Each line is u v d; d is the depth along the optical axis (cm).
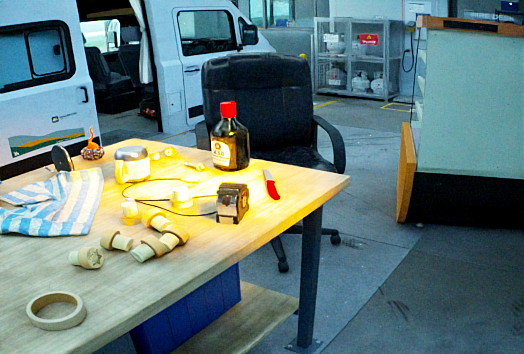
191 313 122.5
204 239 89.0
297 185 115.1
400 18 556.8
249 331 128.7
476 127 192.7
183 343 123.2
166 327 114.4
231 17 476.8
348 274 196.7
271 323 132.3
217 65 211.2
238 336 126.5
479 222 226.0
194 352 119.3
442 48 179.9
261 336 126.3
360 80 590.2
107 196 110.8
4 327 59.8
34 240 88.3
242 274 199.9
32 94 297.9
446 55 181.0
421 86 220.2
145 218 91.3
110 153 145.6
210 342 123.8
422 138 202.3
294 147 225.3
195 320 125.0
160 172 126.8
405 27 551.1
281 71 214.7
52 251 84.0
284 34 664.0
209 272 79.2
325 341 153.2
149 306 68.1
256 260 211.4
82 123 342.2
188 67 437.1
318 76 666.3
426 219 233.4
